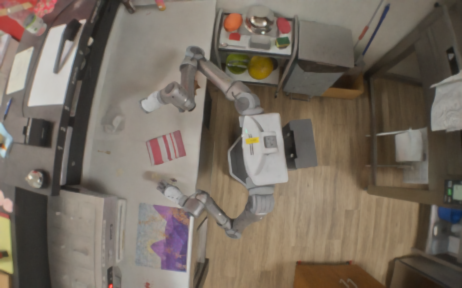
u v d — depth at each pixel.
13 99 0.694
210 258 1.901
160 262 1.059
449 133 0.893
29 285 0.650
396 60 1.442
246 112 0.853
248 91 0.871
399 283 1.502
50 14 0.743
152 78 1.199
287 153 0.846
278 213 1.921
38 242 0.757
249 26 1.271
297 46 1.243
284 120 2.031
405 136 1.498
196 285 1.395
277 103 2.057
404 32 1.244
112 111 1.170
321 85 1.672
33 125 0.603
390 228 1.826
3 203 0.629
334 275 1.499
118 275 1.015
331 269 1.615
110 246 0.868
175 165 1.124
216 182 1.992
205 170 1.504
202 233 1.750
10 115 0.684
